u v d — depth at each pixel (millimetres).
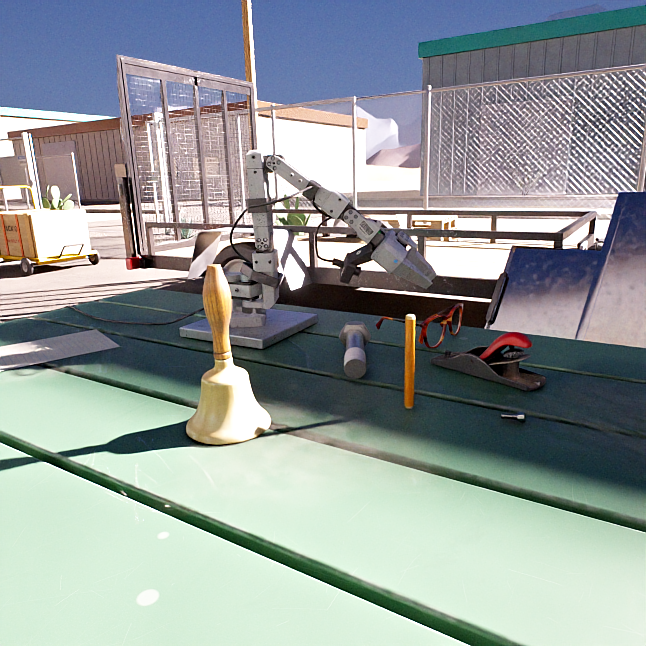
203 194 4758
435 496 400
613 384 597
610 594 303
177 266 4040
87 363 720
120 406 578
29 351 776
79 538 364
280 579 321
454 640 276
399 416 534
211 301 478
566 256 2483
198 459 463
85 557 345
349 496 403
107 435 512
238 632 285
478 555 337
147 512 391
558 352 708
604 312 1853
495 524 366
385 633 281
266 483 423
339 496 403
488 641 281
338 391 601
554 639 275
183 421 537
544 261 2540
